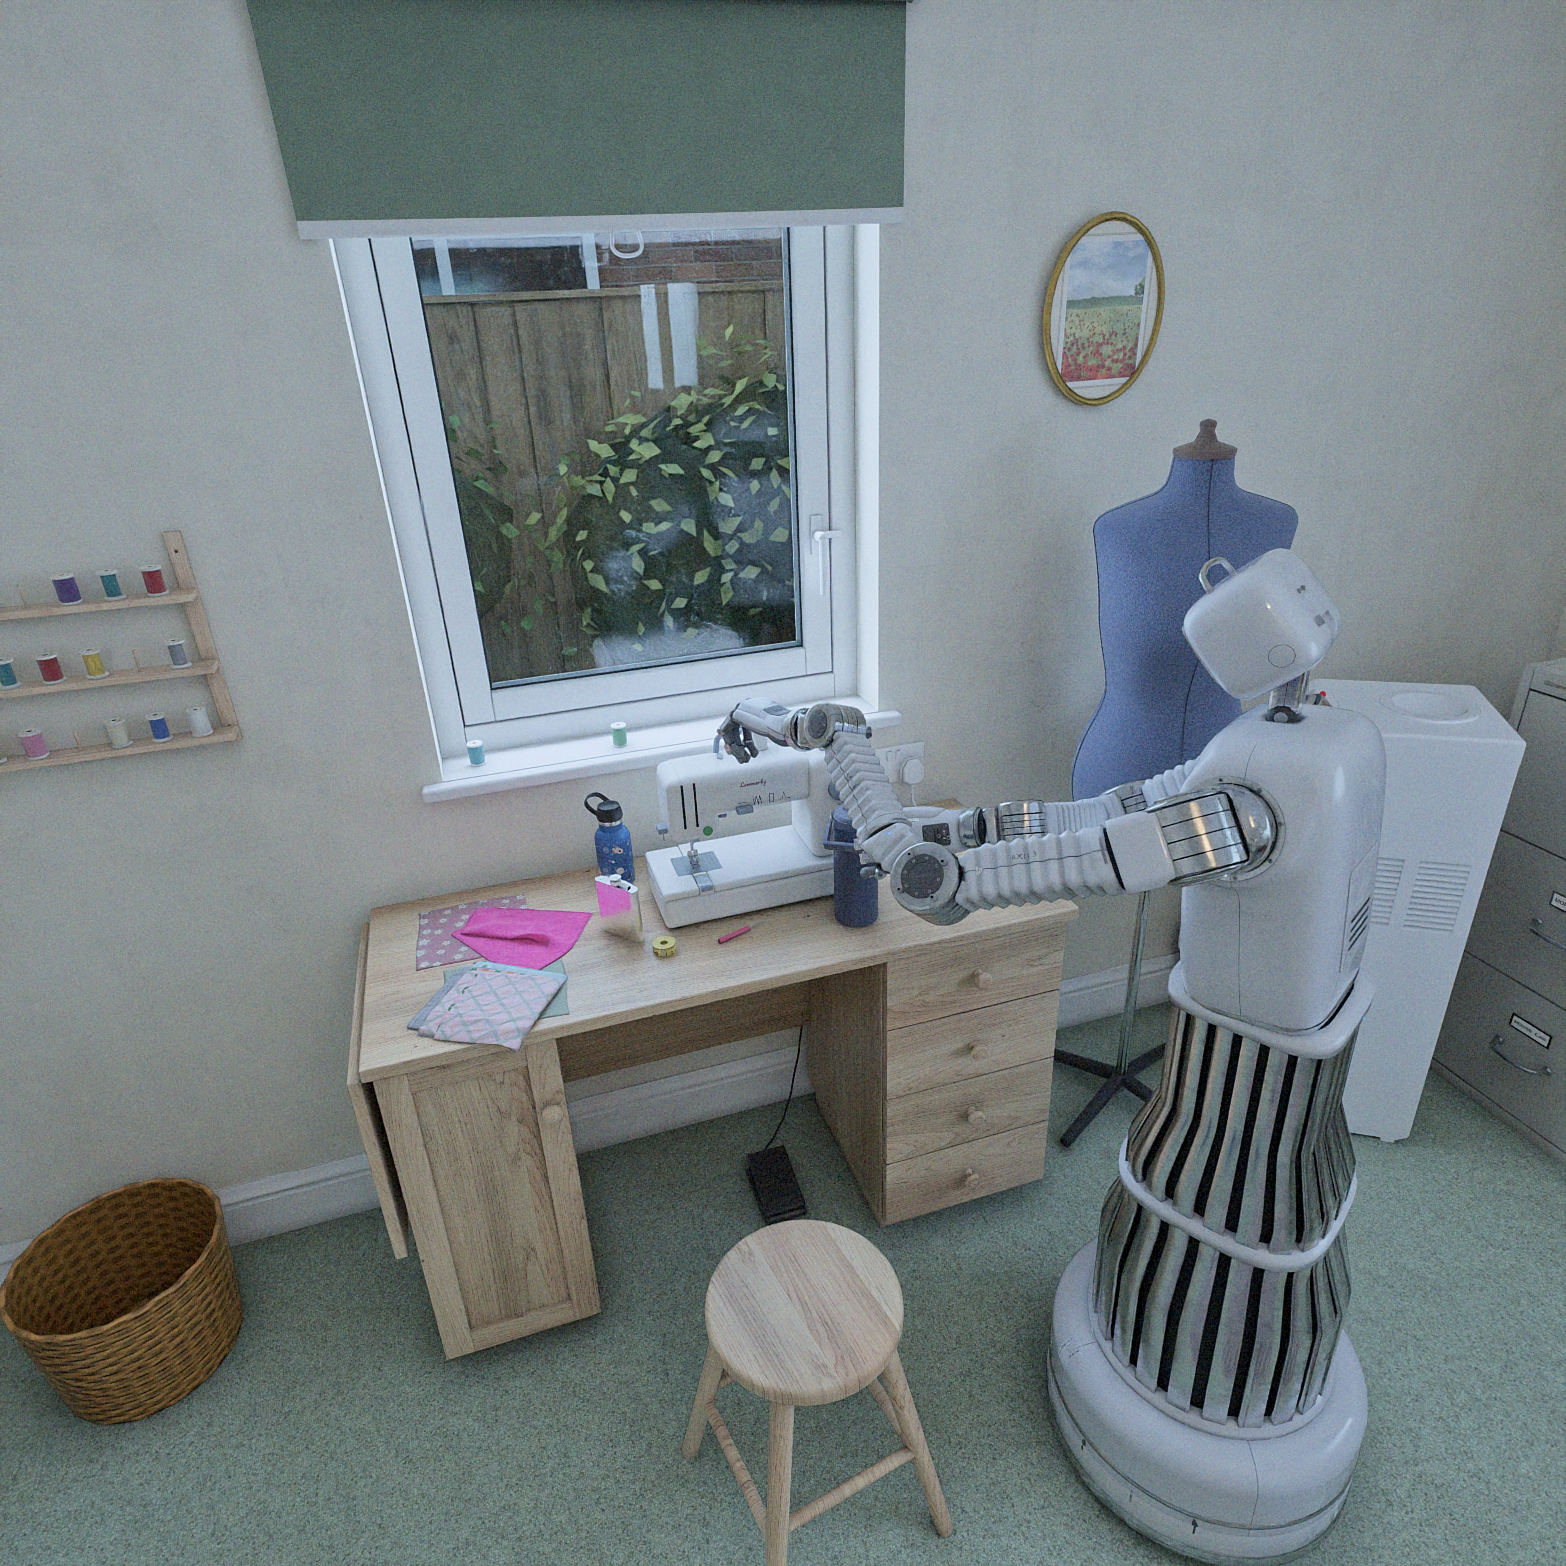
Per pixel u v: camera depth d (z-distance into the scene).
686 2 1.563
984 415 1.985
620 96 1.585
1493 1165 2.258
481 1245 1.802
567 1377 1.903
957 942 1.818
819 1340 1.455
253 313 1.567
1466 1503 1.656
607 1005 1.674
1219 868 1.135
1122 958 2.711
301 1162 2.198
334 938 2.014
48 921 1.839
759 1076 2.470
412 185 1.550
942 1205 2.123
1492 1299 1.971
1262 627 1.134
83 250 1.480
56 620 1.653
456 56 1.505
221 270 1.535
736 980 1.719
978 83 1.745
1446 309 2.204
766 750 1.872
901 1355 1.911
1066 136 1.823
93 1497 1.761
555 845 2.077
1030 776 2.374
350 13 1.451
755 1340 1.458
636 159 1.624
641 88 1.589
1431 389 2.275
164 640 1.711
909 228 1.804
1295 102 1.925
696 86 1.610
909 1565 1.603
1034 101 1.784
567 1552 1.642
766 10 1.598
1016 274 1.894
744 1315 1.495
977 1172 2.115
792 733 1.504
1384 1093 2.278
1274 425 2.191
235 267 1.539
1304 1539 1.548
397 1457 1.789
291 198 1.513
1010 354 1.952
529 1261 1.851
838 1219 2.194
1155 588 1.840
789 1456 1.446
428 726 1.901
